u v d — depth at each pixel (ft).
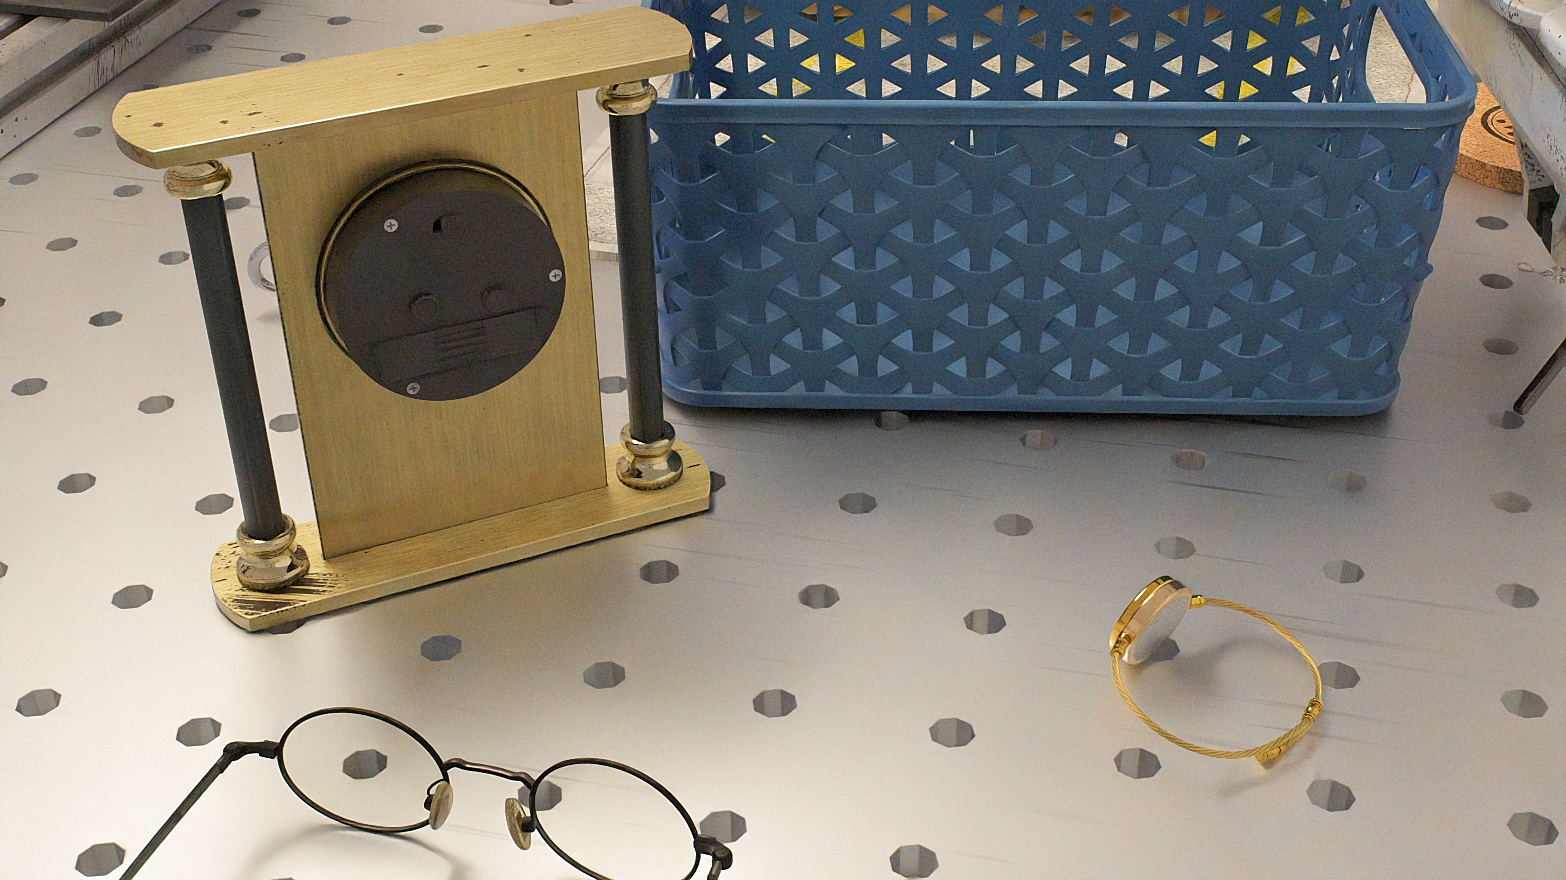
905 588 1.967
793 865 1.650
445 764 1.633
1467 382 2.279
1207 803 1.705
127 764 1.768
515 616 1.939
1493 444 2.169
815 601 1.987
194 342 2.402
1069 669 1.858
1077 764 1.749
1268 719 1.795
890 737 1.782
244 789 1.738
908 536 2.041
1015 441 2.189
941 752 1.764
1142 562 1.998
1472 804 1.699
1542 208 2.436
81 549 2.045
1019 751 1.764
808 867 1.648
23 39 2.890
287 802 1.723
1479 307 2.426
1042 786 1.726
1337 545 2.017
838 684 1.845
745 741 1.781
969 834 1.678
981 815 1.697
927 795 1.718
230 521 2.083
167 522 2.083
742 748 1.773
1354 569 1.995
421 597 1.967
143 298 2.498
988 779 1.734
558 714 1.816
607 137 2.855
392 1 3.372
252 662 1.886
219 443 2.211
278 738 1.794
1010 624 1.917
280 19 3.309
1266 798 1.709
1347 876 1.630
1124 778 1.733
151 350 2.387
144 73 3.120
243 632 1.925
